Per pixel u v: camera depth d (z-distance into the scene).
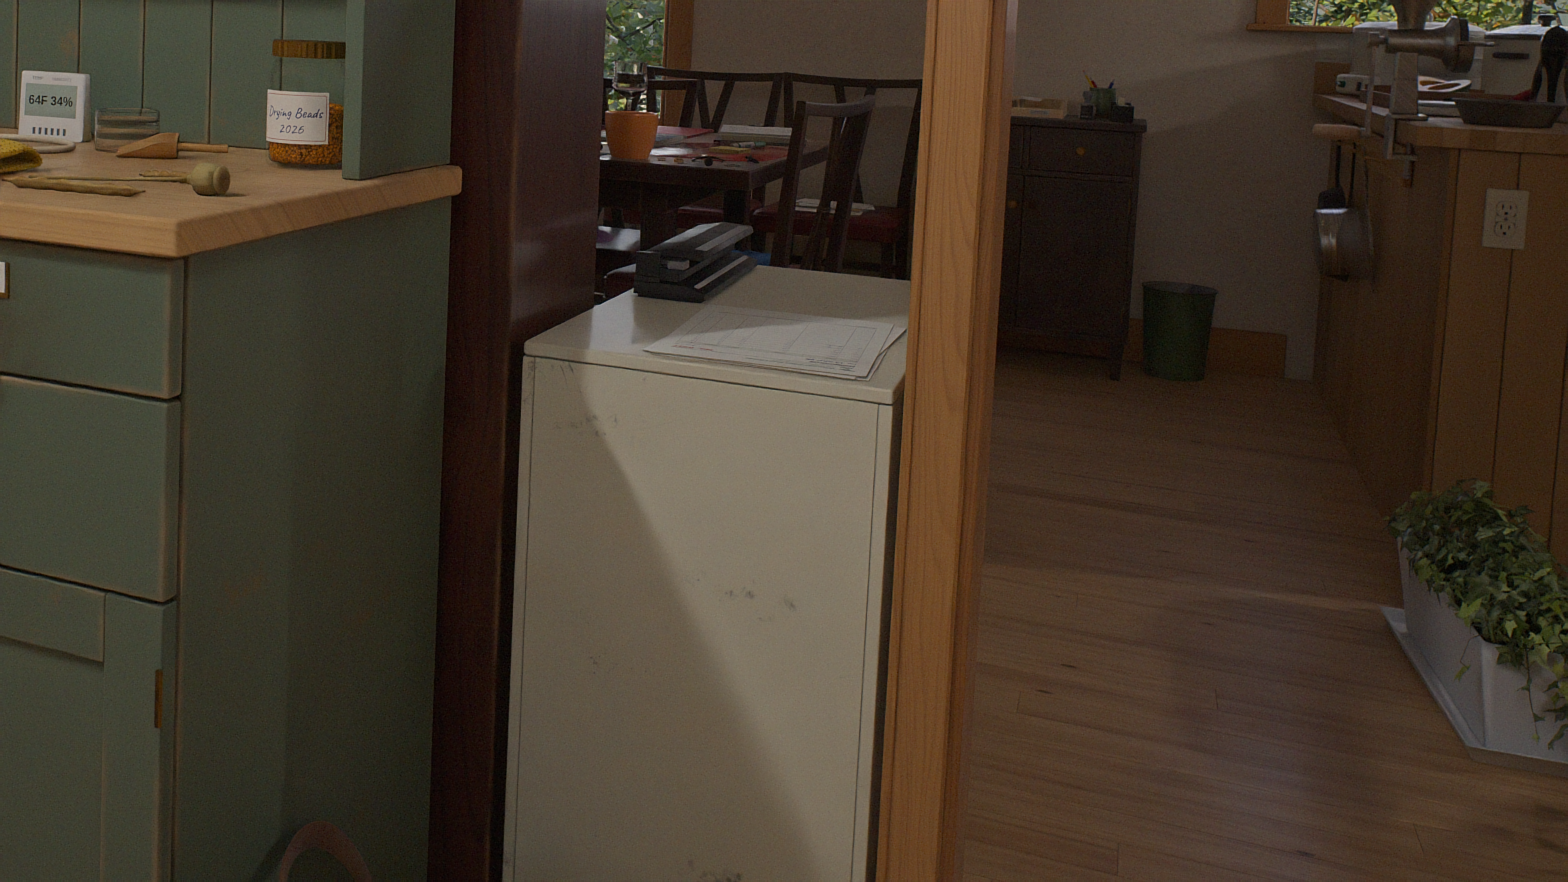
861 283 1.971
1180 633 2.659
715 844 1.490
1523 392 2.862
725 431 1.464
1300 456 3.835
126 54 1.690
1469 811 2.076
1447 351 2.909
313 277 1.287
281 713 1.285
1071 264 4.609
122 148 1.499
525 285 1.597
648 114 3.355
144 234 1.091
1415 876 1.907
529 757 1.568
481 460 1.583
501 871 1.642
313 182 1.338
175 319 1.107
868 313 1.765
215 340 1.154
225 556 1.187
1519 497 2.873
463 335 1.584
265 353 1.223
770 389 1.444
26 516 1.165
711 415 1.469
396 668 1.490
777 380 1.439
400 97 1.429
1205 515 3.327
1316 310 4.684
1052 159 4.616
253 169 1.426
